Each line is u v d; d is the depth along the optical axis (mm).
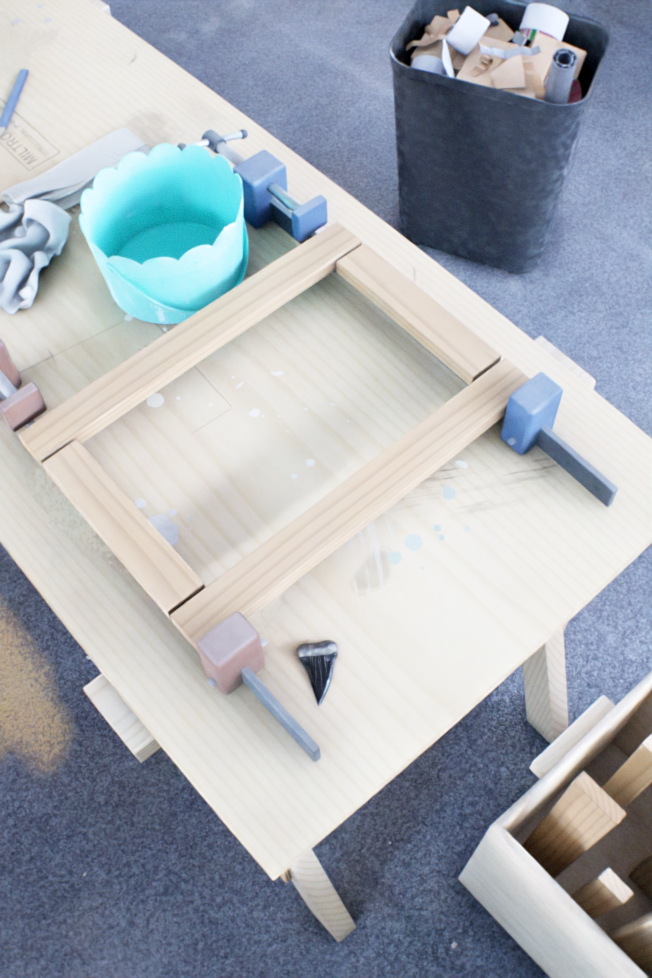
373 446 1125
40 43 1511
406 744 961
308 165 1346
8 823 1665
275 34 2666
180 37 2677
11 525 1092
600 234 2266
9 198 1327
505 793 1666
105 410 1091
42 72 1474
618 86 2523
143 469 1121
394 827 1646
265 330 1209
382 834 1641
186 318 1213
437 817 1651
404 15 2692
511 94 1780
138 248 1277
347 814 934
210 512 1092
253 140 1375
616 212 2299
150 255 1270
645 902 1554
